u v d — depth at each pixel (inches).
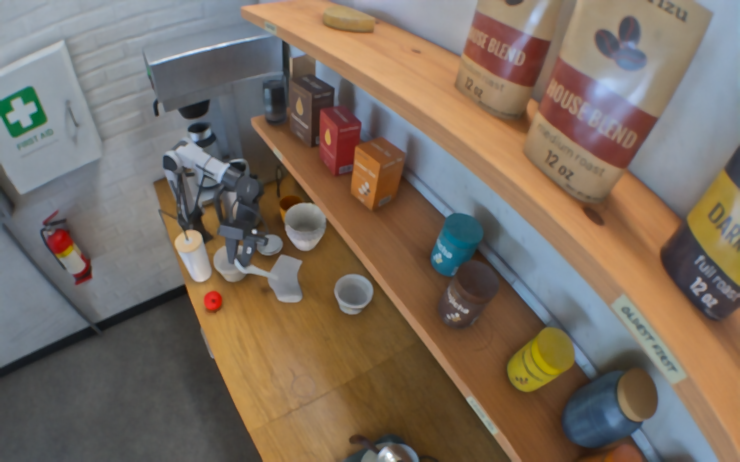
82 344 74.75
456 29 19.89
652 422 15.85
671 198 12.12
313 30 22.32
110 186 53.78
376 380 38.41
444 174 27.91
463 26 19.27
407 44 21.22
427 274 25.79
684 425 13.40
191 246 40.42
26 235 49.16
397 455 27.46
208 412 68.00
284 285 45.50
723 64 6.99
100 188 52.83
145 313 81.49
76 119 38.10
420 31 22.73
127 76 42.29
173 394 69.72
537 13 10.83
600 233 10.65
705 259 7.82
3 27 26.12
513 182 12.12
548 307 22.81
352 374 38.79
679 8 5.46
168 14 38.75
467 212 27.28
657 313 8.54
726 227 6.79
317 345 40.87
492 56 13.64
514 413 19.30
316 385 37.87
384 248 27.18
